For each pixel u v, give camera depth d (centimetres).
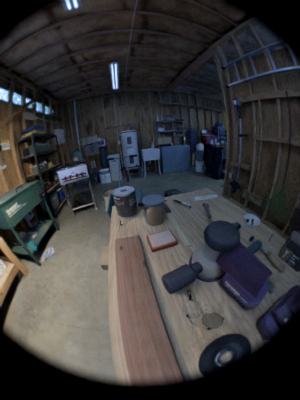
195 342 6.6
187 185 272.5
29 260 85.3
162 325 11.5
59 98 253.0
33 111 161.8
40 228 121.9
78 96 284.0
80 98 292.8
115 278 25.2
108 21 51.0
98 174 355.5
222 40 62.9
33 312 29.9
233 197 175.5
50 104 223.9
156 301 17.2
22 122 135.3
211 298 15.6
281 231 72.9
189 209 53.5
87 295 64.7
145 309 15.6
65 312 43.6
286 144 62.6
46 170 174.6
